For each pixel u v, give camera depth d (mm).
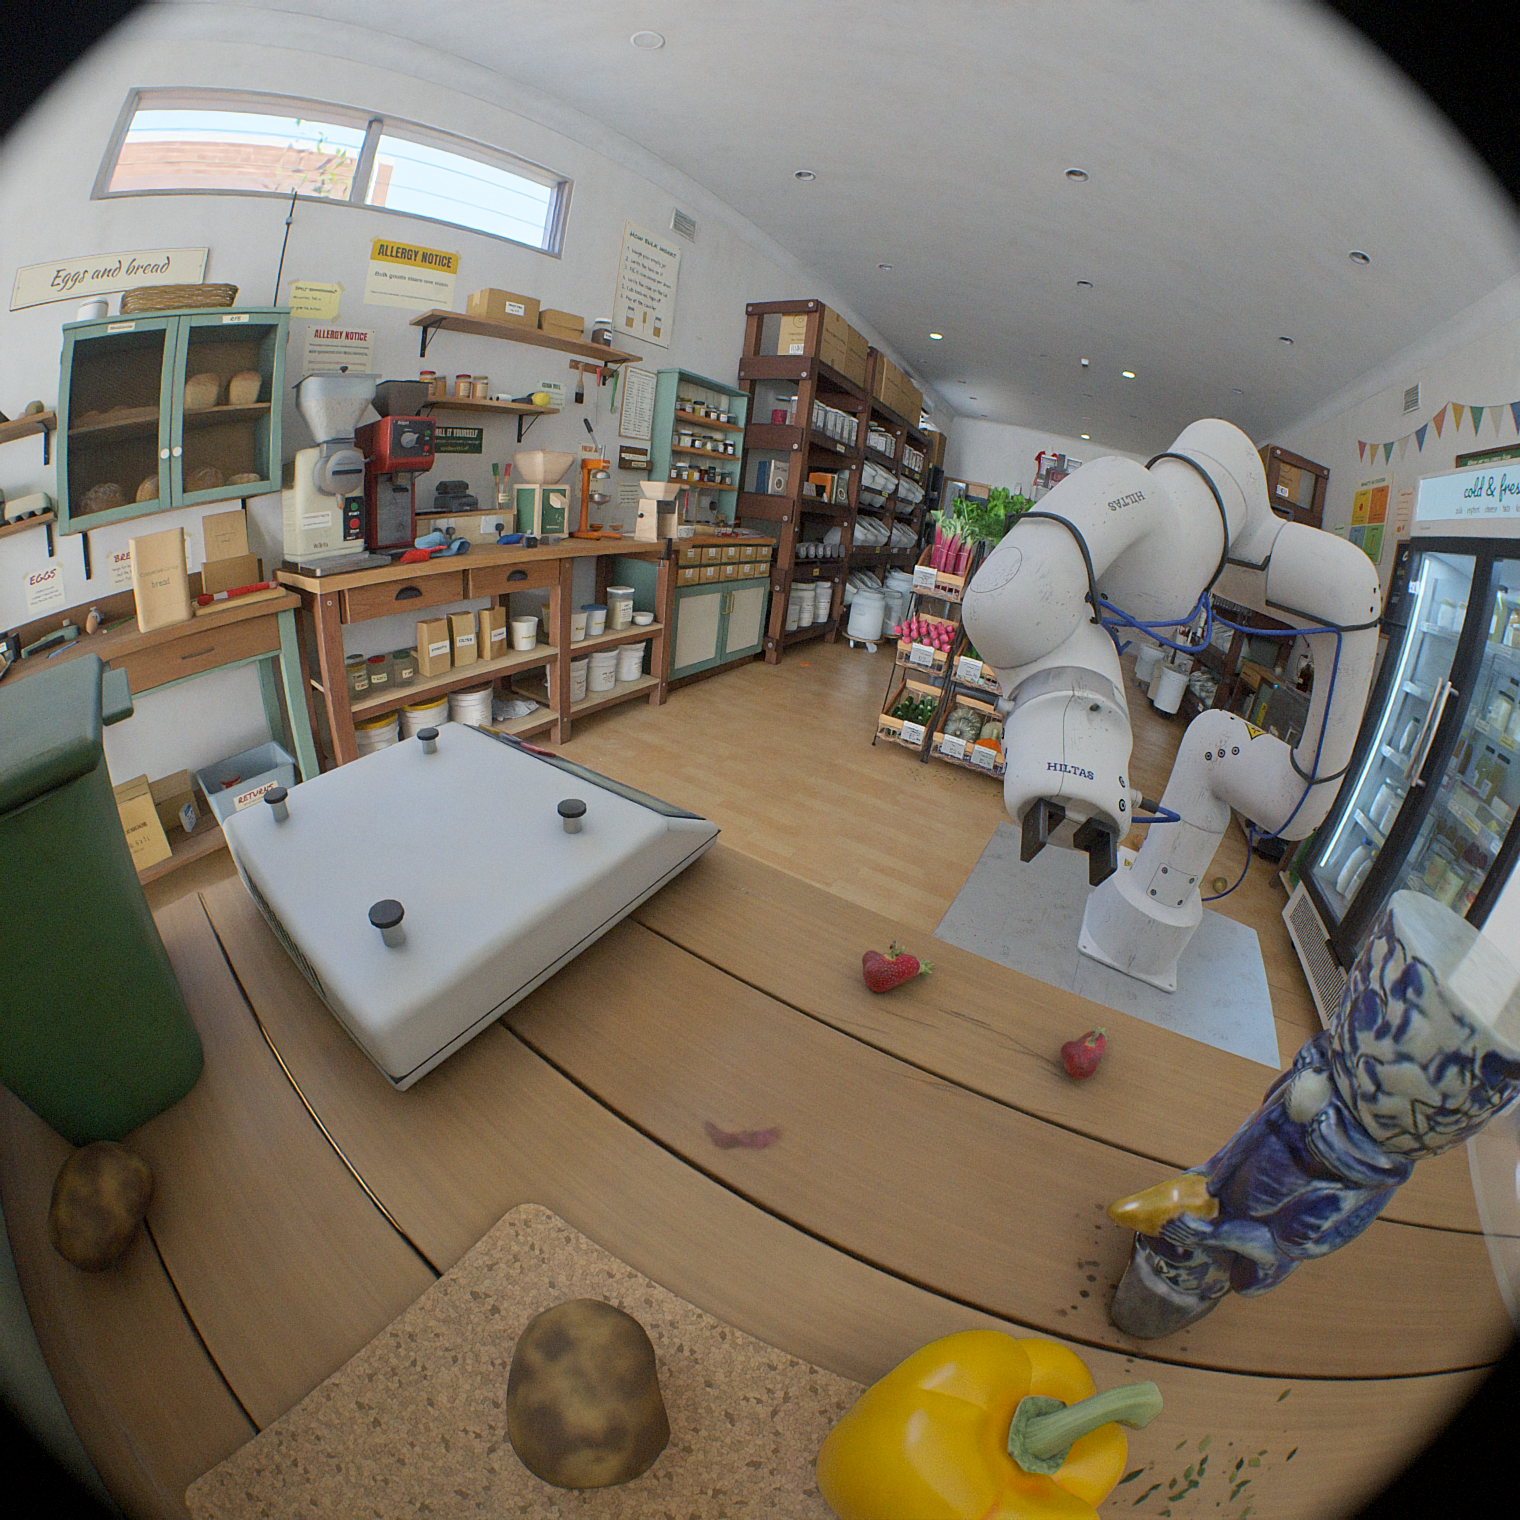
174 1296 95
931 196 2062
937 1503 56
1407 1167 61
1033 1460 64
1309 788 307
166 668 1060
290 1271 136
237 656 1252
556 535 2388
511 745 459
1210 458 261
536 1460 83
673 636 3138
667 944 374
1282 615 295
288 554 1497
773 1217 214
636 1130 251
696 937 384
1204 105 593
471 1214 192
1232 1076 269
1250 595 315
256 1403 75
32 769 100
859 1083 287
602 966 348
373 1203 183
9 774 91
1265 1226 101
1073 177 1466
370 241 1291
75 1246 68
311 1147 195
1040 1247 192
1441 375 850
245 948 291
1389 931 91
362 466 1400
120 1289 79
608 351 2322
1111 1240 187
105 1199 96
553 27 854
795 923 407
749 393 3493
